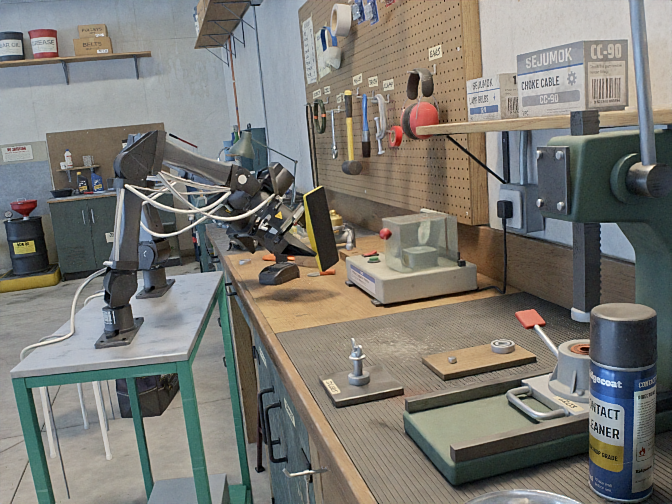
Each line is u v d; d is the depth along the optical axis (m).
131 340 1.345
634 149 0.733
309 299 1.566
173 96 7.171
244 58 5.526
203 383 3.478
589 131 0.743
